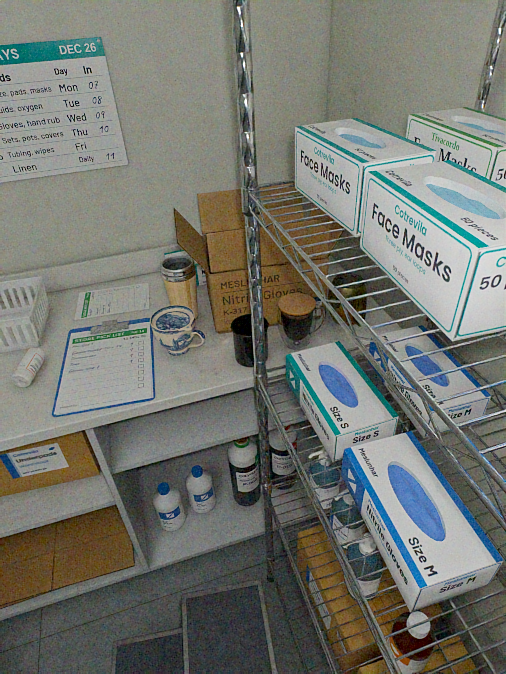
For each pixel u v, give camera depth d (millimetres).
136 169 1284
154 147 1265
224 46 1174
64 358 1136
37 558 1519
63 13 1040
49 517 1237
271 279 1116
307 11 1185
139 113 1205
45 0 1018
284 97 1292
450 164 491
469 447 309
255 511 1634
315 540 1291
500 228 364
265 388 932
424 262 413
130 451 1237
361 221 553
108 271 1414
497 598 1068
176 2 1091
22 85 1089
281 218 1262
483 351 927
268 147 1361
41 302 1240
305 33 1213
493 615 1099
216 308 1138
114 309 1301
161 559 1513
